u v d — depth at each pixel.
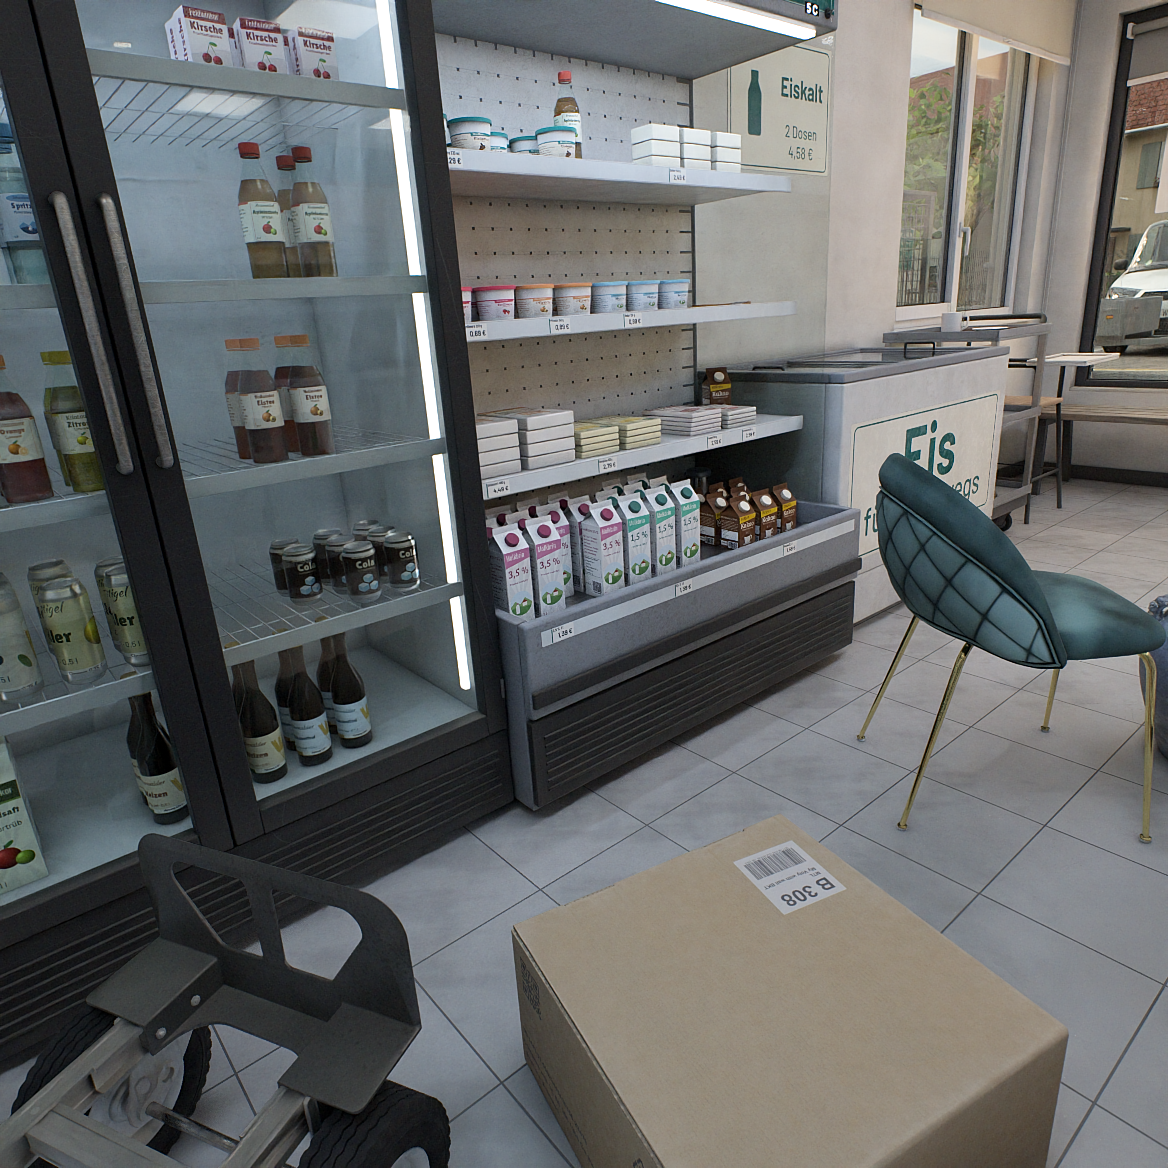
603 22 1.902
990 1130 0.905
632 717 1.919
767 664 2.235
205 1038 1.168
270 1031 1.033
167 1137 1.112
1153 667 1.560
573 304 1.884
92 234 1.097
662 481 2.168
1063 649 1.500
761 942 1.094
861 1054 0.923
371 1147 0.864
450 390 1.503
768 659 2.239
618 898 1.193
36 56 1.020
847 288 3.333
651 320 1.979
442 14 1.788
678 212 2.511
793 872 1.223
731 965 1.059
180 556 1.257
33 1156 0.893
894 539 1.626
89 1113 1.007
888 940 1.083
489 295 1.735
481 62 1.988
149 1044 1.009
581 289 1.876
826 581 2.311
